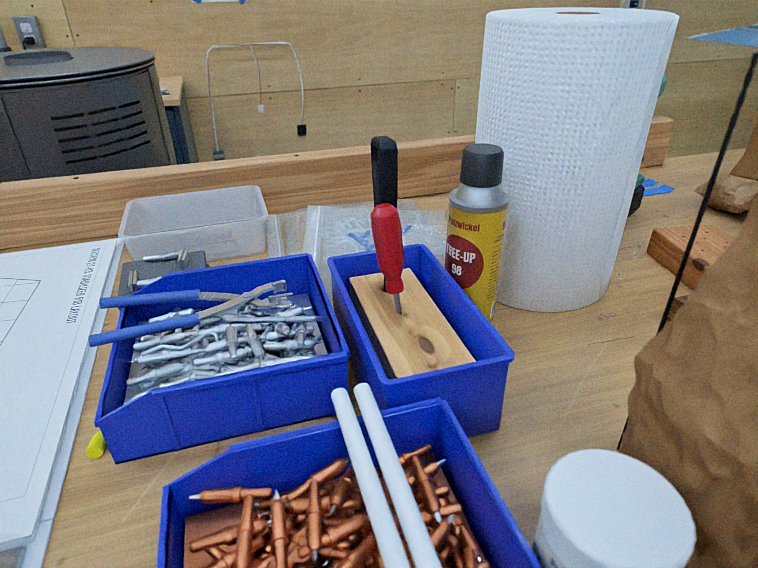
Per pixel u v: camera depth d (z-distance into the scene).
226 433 0.435
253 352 0.454
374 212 0.442
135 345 0.470
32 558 0.349
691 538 0.251
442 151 0.872
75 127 1.250
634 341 0.545
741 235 0.245
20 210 0.731
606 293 0.627
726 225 0.785
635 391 0.316
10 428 0.438
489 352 0.432
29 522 0.362
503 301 0.606
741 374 0.255
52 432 0.433
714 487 0.280
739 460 0.258
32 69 1.158
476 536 0.346
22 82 1.079
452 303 0.495
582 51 0.447
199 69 2.089
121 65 1.193
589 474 0.283
